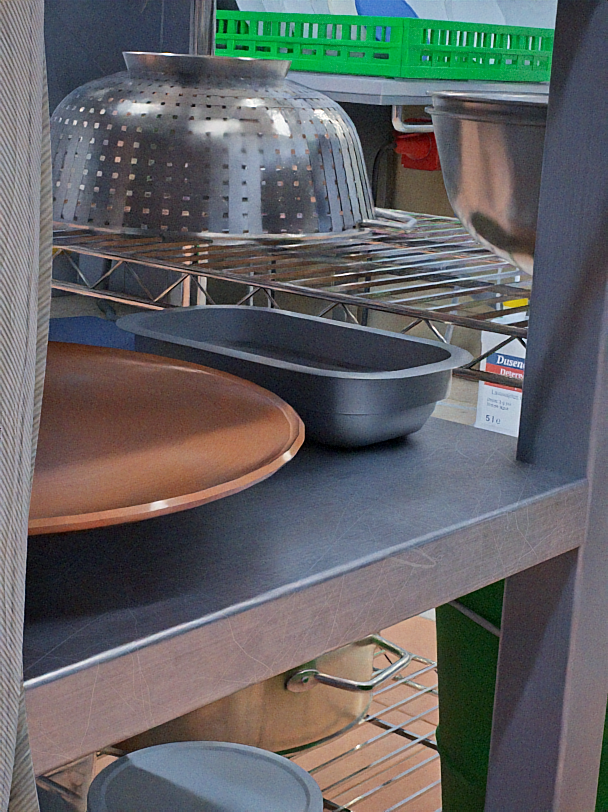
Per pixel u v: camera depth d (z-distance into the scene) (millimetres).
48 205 327
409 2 2944
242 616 487
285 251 1044
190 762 799
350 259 1008
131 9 2888
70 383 640
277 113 1079
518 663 692
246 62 1105
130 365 671
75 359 680
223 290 3698
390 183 3285
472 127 894
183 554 530
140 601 484
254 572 516
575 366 649
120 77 1119
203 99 1069
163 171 1055
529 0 3023
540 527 628
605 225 629
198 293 1457
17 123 297
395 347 735
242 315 790
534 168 872
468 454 681
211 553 532
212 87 1084
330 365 756
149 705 461
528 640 686
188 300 1458
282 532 559
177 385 644
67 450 541
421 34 2569
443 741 1014
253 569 519
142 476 511
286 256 997
